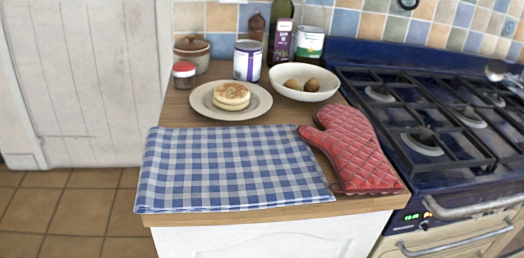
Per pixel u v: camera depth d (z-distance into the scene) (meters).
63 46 1.308
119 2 1.245
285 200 0.486
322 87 0.826
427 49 1.020
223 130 0.638
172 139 0.598
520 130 0.744
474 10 0.975
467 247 0.786
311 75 0.864
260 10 0.902
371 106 0.769
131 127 1.643
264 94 0.757
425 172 0.604
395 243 0.663
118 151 1.724
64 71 1.383
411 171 0.564
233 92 0.708
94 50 1.353
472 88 0.947
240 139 0.616
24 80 1.361
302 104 0.767
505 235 0.818
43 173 1.675
